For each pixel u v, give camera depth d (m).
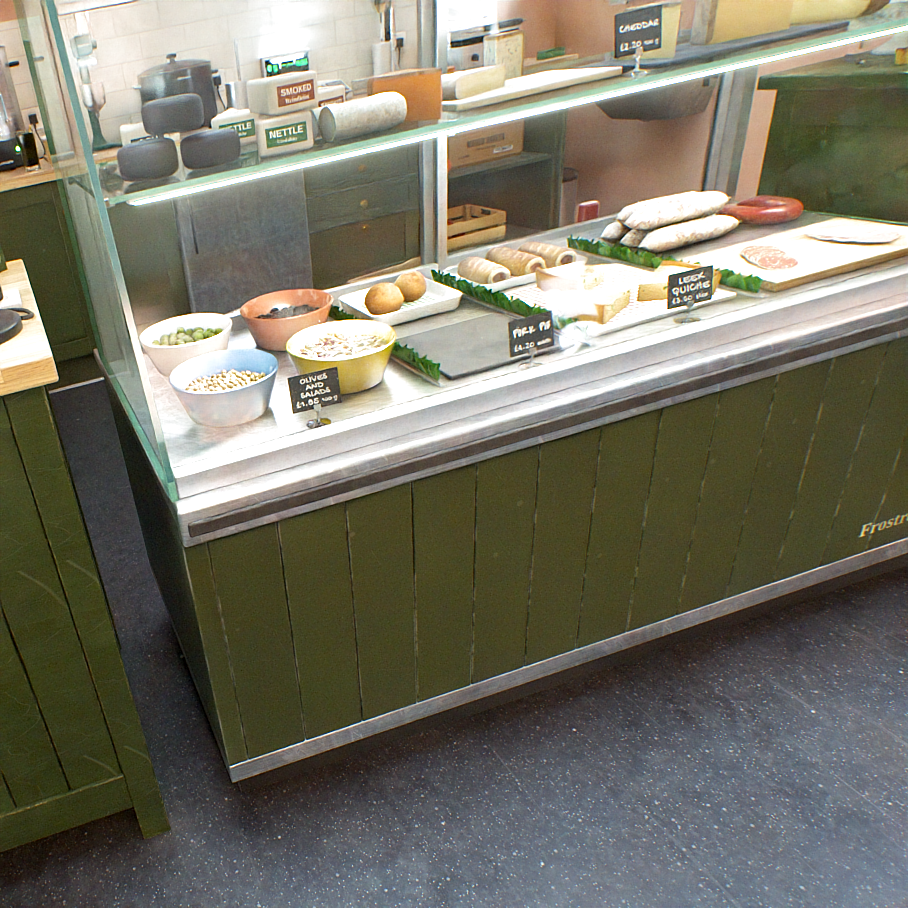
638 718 1.327
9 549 0.978
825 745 1.221
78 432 2.846
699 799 1.180
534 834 1.178
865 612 1.442
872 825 1.100
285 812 1.289
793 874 1.062
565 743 1.310
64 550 0.990
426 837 1.205
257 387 1.103
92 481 2.479
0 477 0.930
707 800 1.176
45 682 1.092
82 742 1.163
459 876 1.142
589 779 1.243
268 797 1.321
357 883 1.160
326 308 1.347
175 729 1.493
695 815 1.159
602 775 1.245
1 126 2.919
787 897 1.037
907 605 1.439
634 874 1.100
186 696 1.565
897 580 1.498
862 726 1.239
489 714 1.391
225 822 1.293
